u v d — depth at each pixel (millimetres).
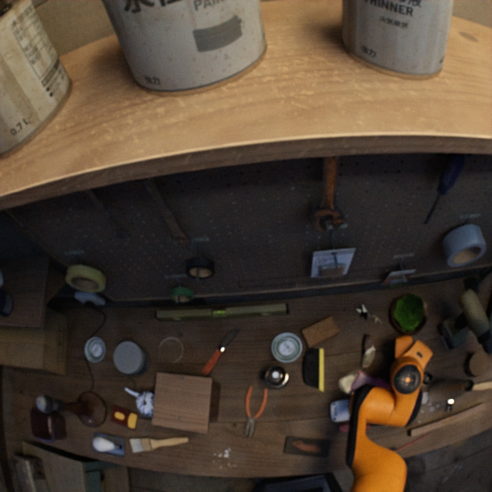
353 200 577
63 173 206
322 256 685
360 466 532
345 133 186
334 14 259
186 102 217
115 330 1168
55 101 236
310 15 260
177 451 950
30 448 1017
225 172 504
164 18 162
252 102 207
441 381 858
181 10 159
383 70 206
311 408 968
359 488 469
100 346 1137
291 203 583
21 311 733
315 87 207
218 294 977
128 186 520
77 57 295
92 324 1189
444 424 819
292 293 1105
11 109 199
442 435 838
